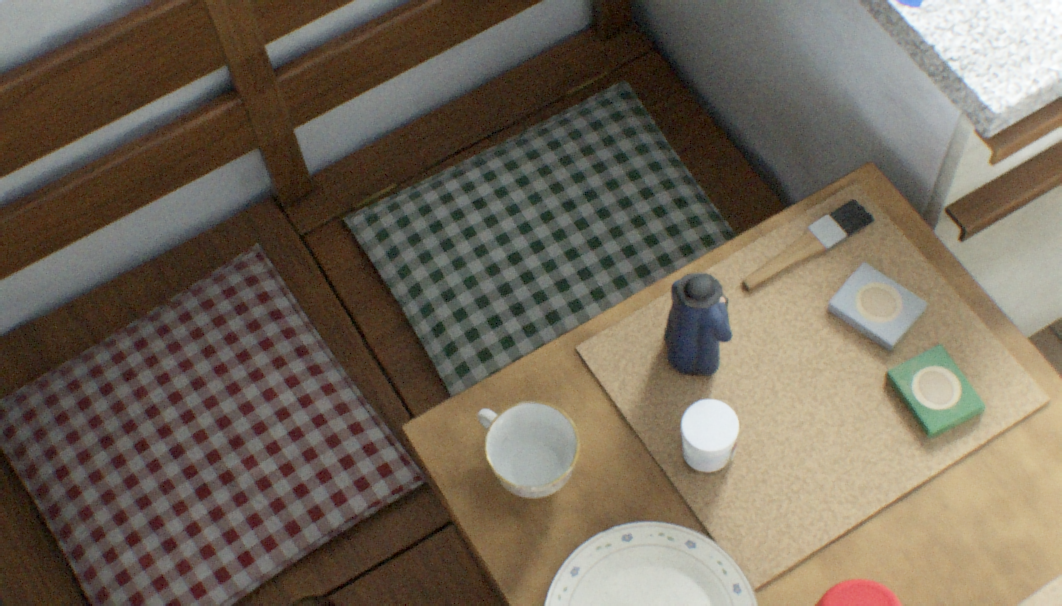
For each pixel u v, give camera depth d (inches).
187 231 73.40
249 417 66.12
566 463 53.80
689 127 73.57
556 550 52.97
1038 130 54.01
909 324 55.26
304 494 64.51
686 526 53.02
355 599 63.68
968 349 55.20
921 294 56.40
